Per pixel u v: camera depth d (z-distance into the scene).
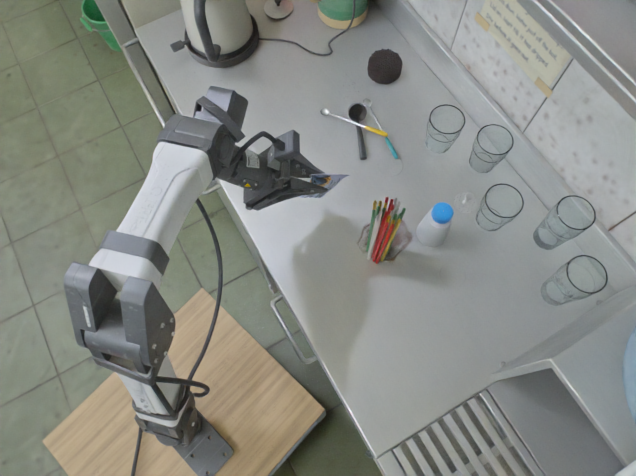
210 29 1.038
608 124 0.757
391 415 0.838
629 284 0.868
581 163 0.850
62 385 1.707
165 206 0.528
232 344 0.892
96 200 1.973
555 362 0.623
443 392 0.849
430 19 1.044
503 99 0.956
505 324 0.891
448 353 0.874
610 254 0.874
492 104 0.975
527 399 0.841
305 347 1.732
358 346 0.883
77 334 0.515
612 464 0.800
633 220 0.806
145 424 0.710
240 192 1.006
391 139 1.044
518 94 0.909
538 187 0.968
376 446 0.820
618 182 0.795
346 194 0.998
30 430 1.651
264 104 1.086
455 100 1.078
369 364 0.870
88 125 2.111
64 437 0.839
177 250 1.882
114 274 0.488
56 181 2.011
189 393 0.696
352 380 0.861
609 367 0.619
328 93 1.093
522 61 0.855
